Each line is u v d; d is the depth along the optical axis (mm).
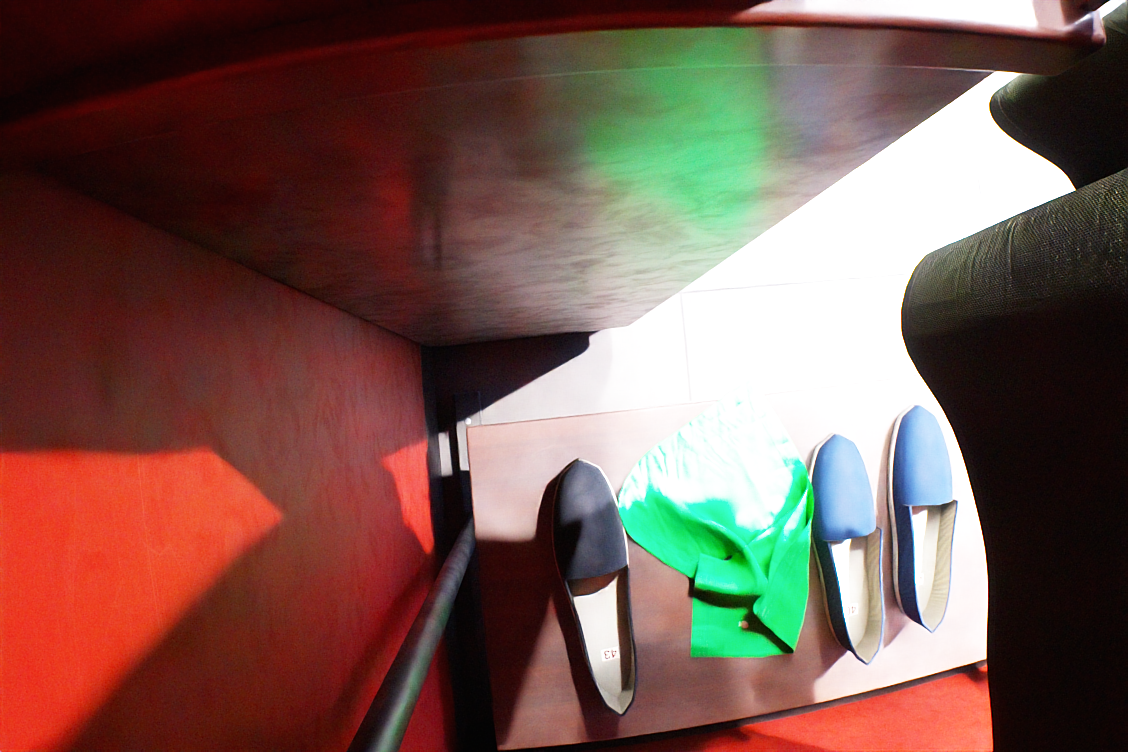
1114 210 197
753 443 837
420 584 777
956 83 181
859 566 823
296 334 428
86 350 202
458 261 397
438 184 250
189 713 239
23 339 169
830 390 843
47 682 161
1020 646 311
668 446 836
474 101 181
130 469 224
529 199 284
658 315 1063
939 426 809
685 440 836
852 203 1074
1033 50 139
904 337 349
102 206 215
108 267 218
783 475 836
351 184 237
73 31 112
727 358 1062
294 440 408
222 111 144
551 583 830
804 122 215
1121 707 231
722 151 241
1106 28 191
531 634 827
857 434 841
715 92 187
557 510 805
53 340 184
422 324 696
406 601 689
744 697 827
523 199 283
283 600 359
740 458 836
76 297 198
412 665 423
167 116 141
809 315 1066
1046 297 236
